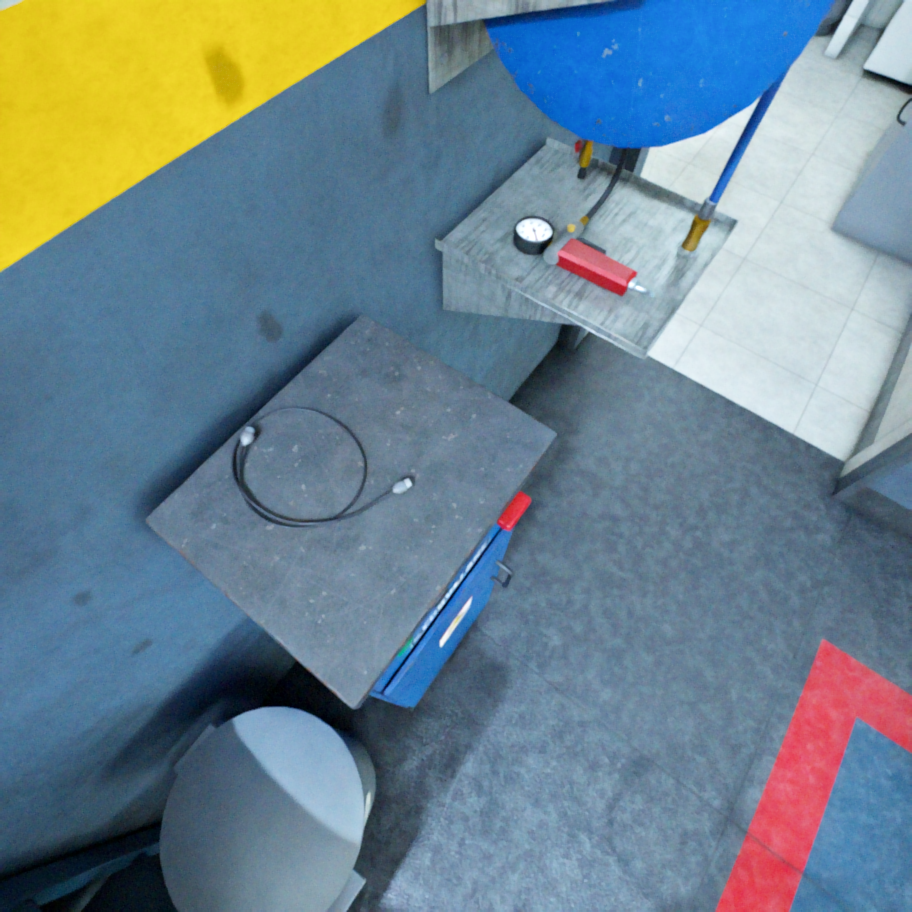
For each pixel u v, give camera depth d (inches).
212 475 23.67
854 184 89.14
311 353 27.80
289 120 18.85
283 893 30.63
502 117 30.60
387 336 27.44
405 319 34.34
